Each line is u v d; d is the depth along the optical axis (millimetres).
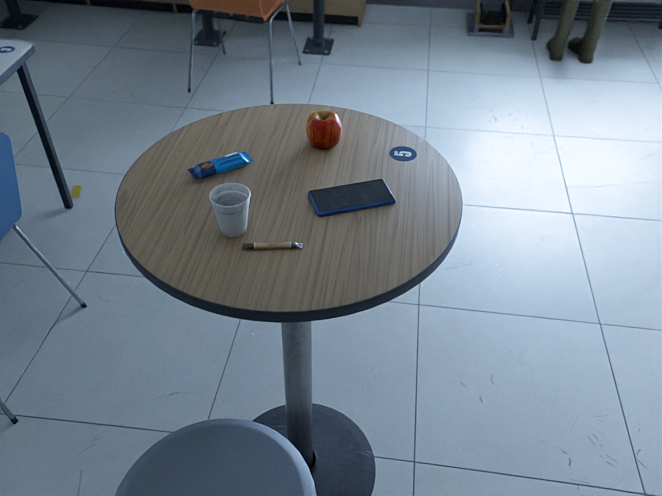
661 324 2389
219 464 1118
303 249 1104
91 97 3608
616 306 2454
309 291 1027
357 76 3851
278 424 2022
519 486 1904
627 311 2435
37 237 2714
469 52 4104
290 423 1732
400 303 2449
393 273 1061
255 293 1023
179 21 4406
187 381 2168
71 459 1954
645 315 2421
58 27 4287
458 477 1921
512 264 2622
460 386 2165
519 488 1899
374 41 4218
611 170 3130
